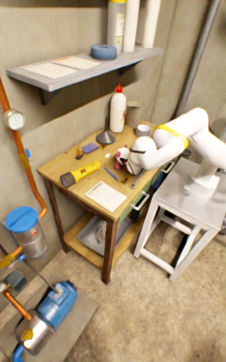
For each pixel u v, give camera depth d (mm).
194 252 1074
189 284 1420
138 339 1176
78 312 1214
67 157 983
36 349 964
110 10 739
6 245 982
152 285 1400
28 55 643
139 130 1121
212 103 1477
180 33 1346
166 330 1216
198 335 1208
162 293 1366
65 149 1019
